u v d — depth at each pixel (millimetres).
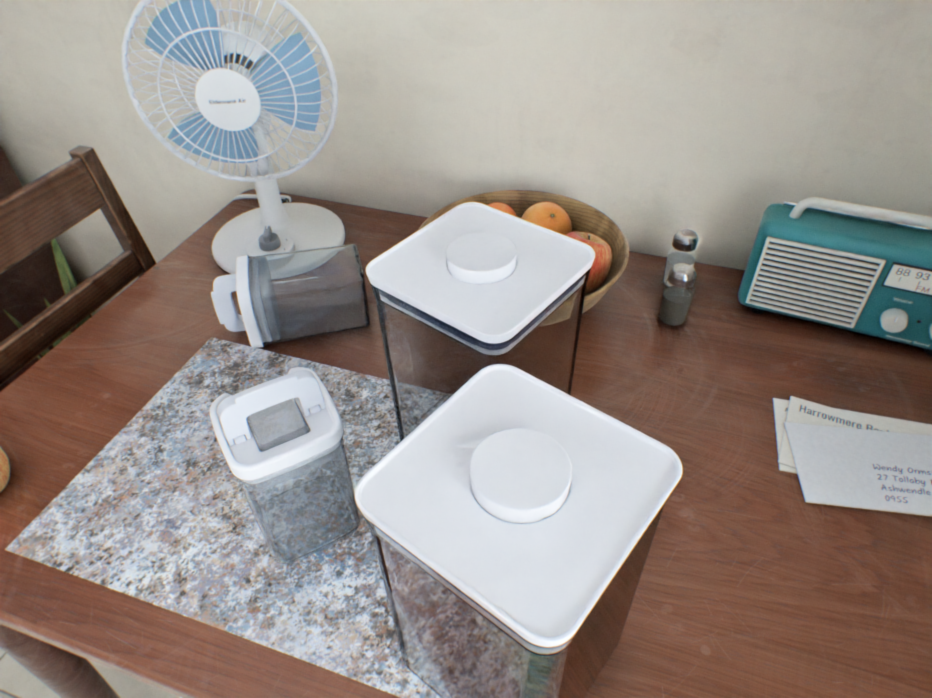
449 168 1081
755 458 732
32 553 668
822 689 555
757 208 951
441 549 387
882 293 818
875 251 792
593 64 900
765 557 644
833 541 655
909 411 778
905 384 810
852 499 687
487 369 495
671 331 893
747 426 767
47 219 975
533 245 620
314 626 603
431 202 1136
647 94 901
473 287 574
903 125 824
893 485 698
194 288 993
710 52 843
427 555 381
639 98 908
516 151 1021
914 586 620
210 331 918
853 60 797
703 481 711
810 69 818
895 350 855
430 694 558
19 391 840
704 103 884
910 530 663
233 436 569
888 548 649
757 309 912
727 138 903
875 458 724
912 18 753
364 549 660
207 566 651
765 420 773
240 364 865
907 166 851
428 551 386
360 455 748
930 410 778
